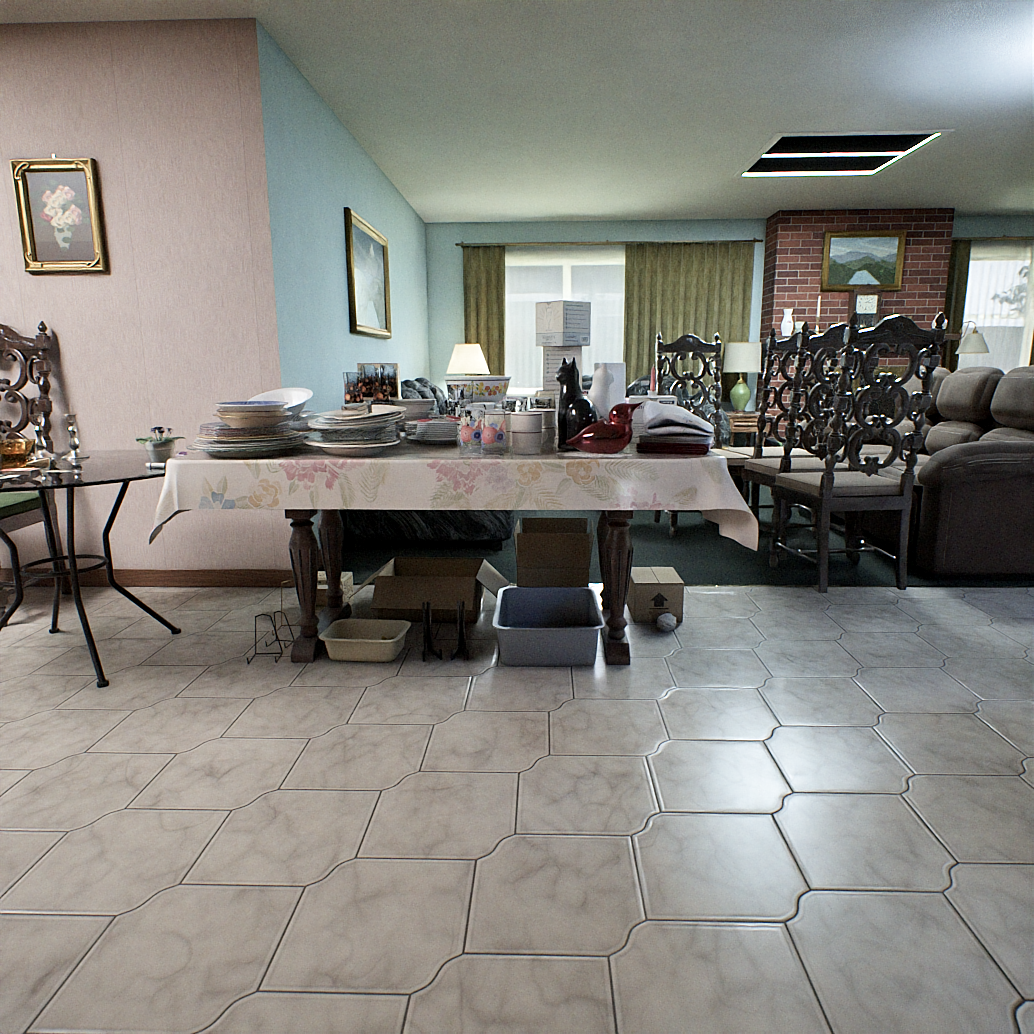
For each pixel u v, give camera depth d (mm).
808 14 3035
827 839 1623
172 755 1994
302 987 1243
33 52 3089
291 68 3462
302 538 2585
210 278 3250
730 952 1312
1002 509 3436
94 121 3135
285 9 2966
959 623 2975
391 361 5727
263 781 1866
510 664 2570
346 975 1267
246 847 1608
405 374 6304
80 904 1440
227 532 3483
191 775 1895
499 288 7355
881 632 2880
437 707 2267
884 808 1736
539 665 2569
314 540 2615
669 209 6778
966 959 1293
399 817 1712
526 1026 1167
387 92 3864
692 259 7216
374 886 1485
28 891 1477
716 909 1416
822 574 3382
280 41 3255
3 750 2026
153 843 1624
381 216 5372
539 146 4823
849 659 2617
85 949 1328
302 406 2747
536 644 2545
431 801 1775
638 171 5455
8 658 2674
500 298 7369
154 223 3211
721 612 3126
